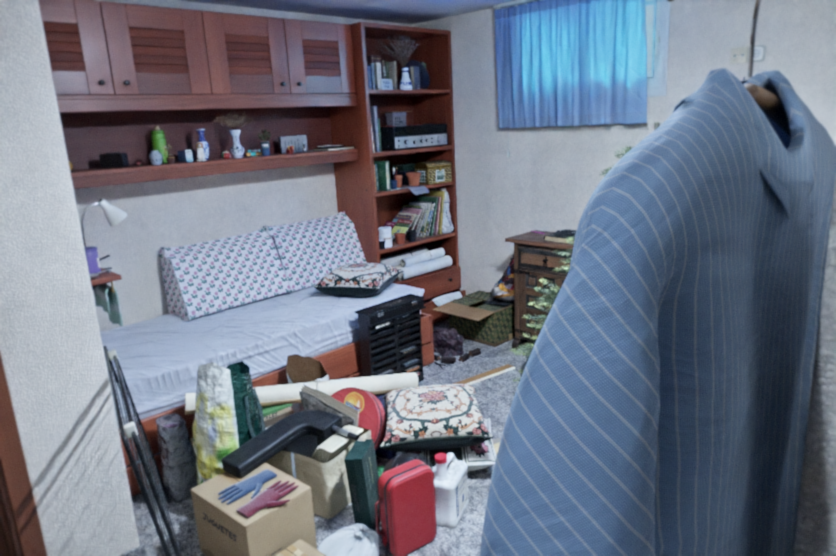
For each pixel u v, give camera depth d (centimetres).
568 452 34.4
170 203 359.7
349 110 414.8
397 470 223.5
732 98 42.4
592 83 369.8
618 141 377.0
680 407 38.0
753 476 51.4
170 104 319.9
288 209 418.1
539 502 35.3
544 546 35.4
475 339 438.5
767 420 52.3
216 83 336.9
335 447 243.5
